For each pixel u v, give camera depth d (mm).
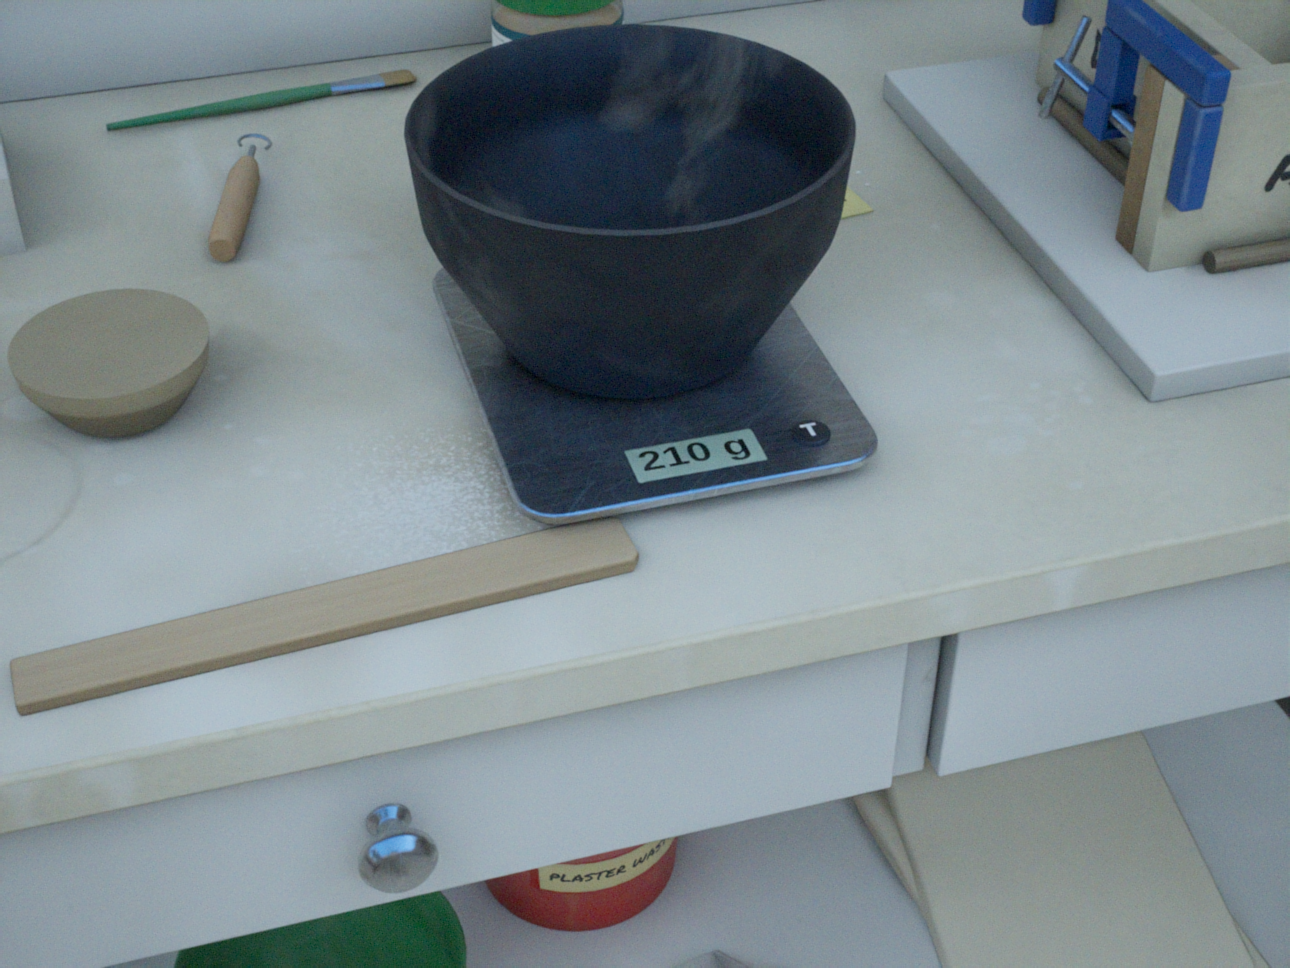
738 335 815
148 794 715
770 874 1478
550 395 854
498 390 857
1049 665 857
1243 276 935
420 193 802
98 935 783
